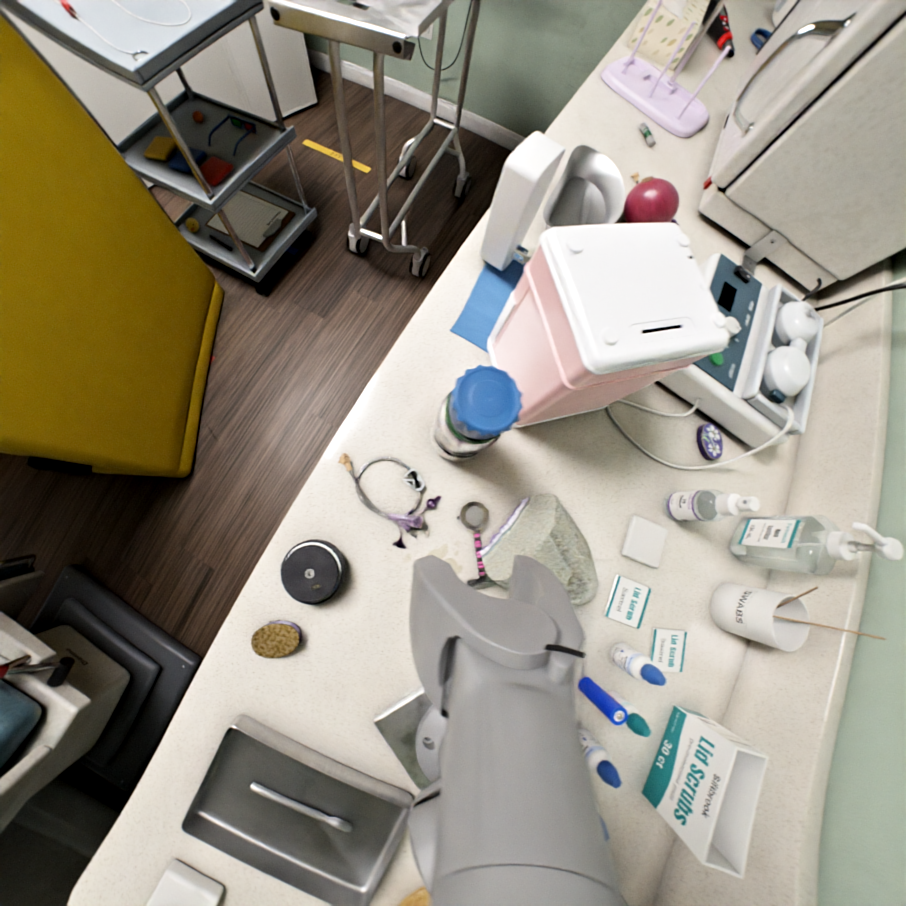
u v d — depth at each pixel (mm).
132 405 847
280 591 320
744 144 385
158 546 1081
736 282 406
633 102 554
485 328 409
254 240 1224
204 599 1068
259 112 1424
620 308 218
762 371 360
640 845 305
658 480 398
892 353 377
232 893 251
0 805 478
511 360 338
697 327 225
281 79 1365
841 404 401
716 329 227
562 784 103
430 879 168
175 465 1045
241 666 300
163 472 997
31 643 622
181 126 917
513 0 1095
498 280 425
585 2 1016
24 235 514
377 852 273
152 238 860
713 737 284
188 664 966
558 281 225
